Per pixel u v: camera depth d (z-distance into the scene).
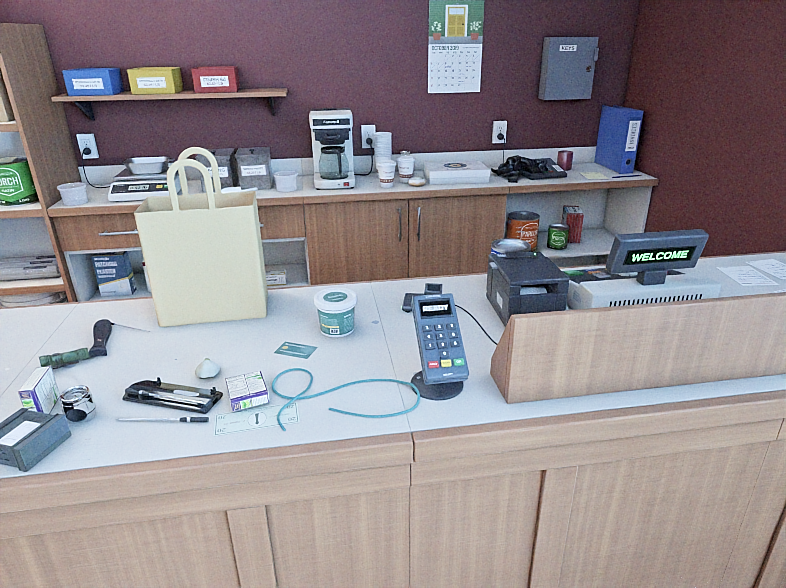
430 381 1.029
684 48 2.547
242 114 2.774
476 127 2.993
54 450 0.965
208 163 2.573
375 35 2.722
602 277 1.464
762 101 2.132
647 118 2.865
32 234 2.841
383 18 2.696
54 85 2.552
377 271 2.789
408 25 2.727
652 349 1.077
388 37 2.735
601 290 1.333
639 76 2.906
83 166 2.642
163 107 2.702
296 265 3.101
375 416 1.039
